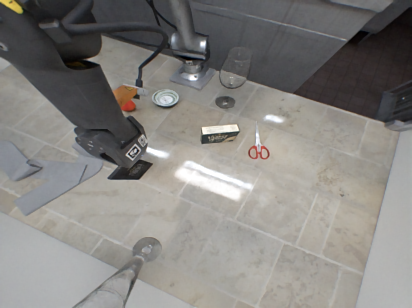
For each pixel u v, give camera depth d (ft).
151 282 1.081
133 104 1.469
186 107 1.570
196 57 1.351
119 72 1.708
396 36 5.583
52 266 0.926
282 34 2.027
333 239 1.190
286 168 1.373
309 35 1.922
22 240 1.027
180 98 1.606
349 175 1.362
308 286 1.088
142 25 0.378
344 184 1.334
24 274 0.818
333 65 5.056
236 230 1.200
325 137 1.483
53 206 1.235
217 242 1.170
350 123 1.539
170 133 1.469
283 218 1.234
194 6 2.089
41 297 0.744
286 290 1.078
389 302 0.932
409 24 5.754
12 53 0.294
